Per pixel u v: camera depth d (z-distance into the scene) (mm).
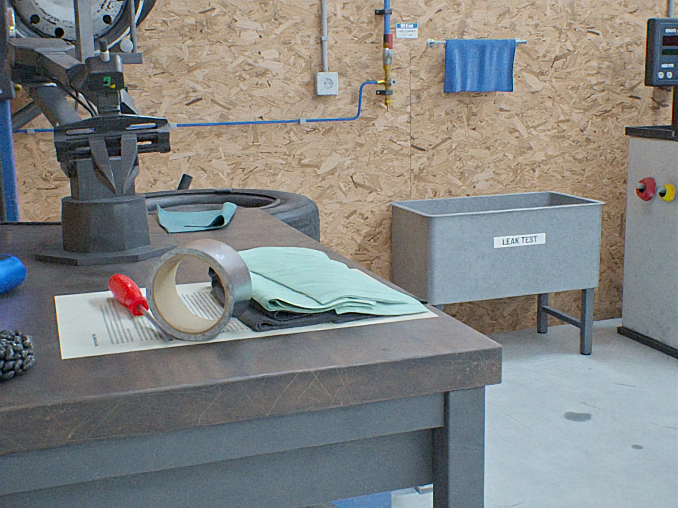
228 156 3458
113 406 753
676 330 3581
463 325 934
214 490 844
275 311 924
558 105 3881
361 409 843
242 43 3399
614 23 3898
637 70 3977
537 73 3821
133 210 1332
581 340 3657
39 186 3255
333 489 885
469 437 877
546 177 3924
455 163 3772
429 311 990
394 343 877
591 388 3270
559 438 2834
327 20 3489
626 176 4056
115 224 1313
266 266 1091
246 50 3409
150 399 763
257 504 861
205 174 3441
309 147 3555
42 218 3278
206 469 838
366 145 3631
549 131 3889
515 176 3874
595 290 4110
